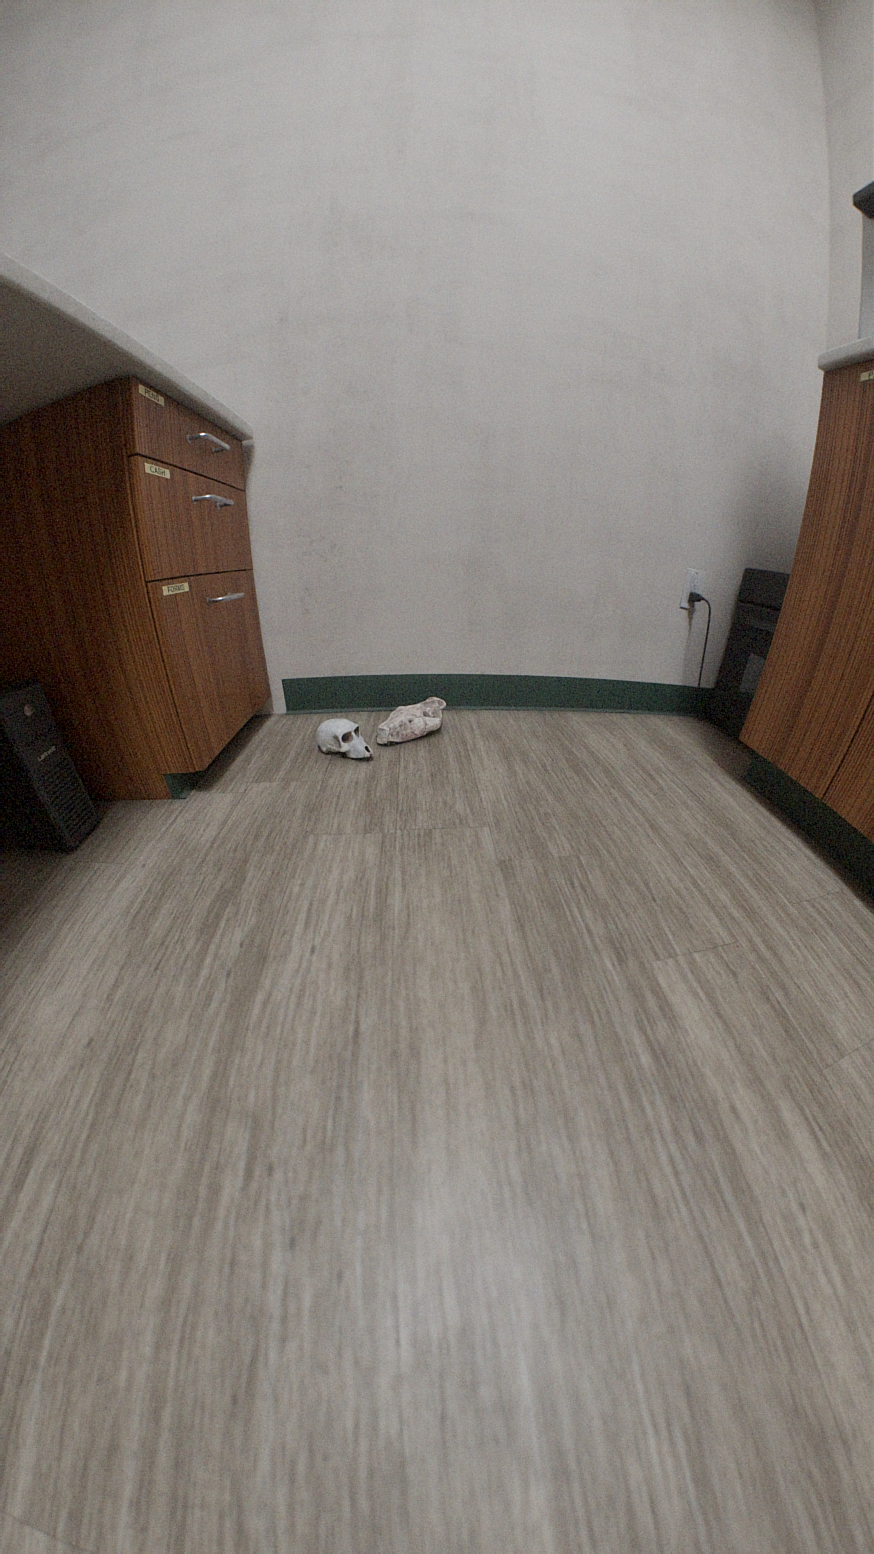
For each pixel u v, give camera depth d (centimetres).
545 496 77.1
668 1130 24.1
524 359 58.3
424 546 82.5
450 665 99.9
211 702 65.3
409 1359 11.2
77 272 29.1
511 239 40.6
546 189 32.1
